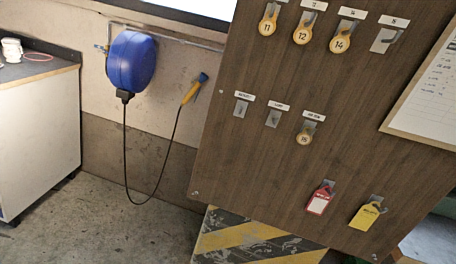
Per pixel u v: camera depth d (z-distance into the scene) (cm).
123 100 132.9
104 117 176.2
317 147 62.2
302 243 78.7
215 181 75.3
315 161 63.9
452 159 55.0
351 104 55.8
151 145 175.4
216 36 129.2
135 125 171.8
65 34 156.5
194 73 144.5
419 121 52.2
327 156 62.5
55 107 149.5
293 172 66.9
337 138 59.9
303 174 66.4
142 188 196.0
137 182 194.7
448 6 44.7
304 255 80.6
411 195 60.9
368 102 54.7
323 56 53.2
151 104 161.2
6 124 120.8
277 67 56.7
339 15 49.4
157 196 195.3
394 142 56.7
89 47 155.8
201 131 159.7
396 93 52.5
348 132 58.6
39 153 148.5
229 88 61.9
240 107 57.9
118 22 143.8
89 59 159.5
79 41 155.9
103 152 191.0
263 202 73.8
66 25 153.7
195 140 163.8
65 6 148.5
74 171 194.5
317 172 65.0
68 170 182.7
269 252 84.2
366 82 53.1
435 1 44.8
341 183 64.5
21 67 131.7
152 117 165.3
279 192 70.8
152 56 130.4
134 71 118.4
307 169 65.5
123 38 117.9
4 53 132.7
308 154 63.6
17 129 127.9
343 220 69.0
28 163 142.5
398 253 77.1
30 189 150.6
